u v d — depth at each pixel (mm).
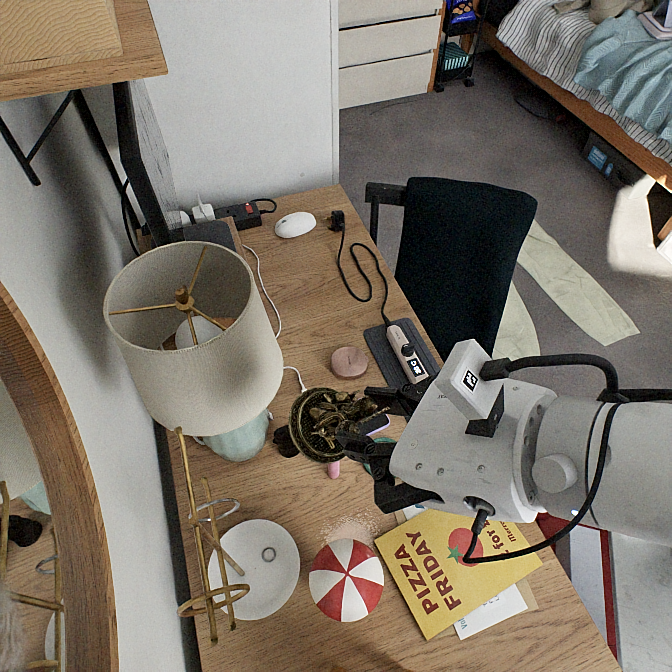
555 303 1987
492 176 2508
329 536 738
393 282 1054
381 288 1044
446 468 310
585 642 654
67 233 693
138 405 811
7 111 592
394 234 2245
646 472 231
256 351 553
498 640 656
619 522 246
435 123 2818
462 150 2651
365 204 2378
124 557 552
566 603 682
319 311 1006
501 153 2632
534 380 1766
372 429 835
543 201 2383
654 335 1885
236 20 972
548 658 643
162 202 618
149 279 591
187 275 622
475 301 1239
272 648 652
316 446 469
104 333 733
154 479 777
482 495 293
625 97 2137
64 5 444
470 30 2806
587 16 2432
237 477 794
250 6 961
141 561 605
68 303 611
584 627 664
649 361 1813
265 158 1238
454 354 289
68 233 698
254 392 586
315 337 966
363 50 2652
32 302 502
